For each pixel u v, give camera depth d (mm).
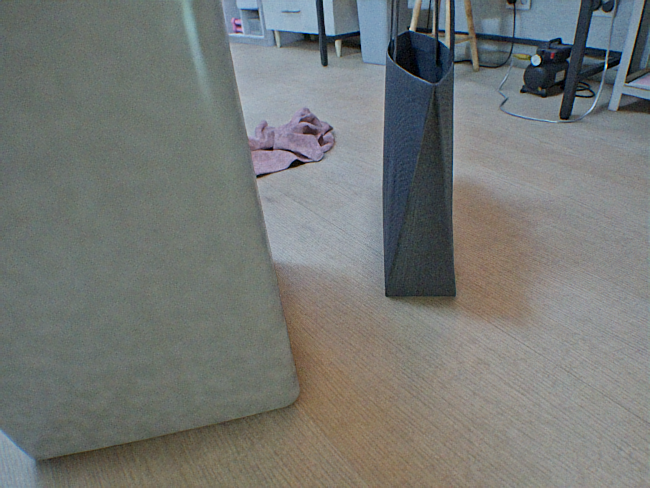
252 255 369
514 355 562
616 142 1119
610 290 646
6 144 263
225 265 366
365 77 1899
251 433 499
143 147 290
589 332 581
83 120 269
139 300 365
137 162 295
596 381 513
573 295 646
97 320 366
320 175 1075
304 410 521
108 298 355
